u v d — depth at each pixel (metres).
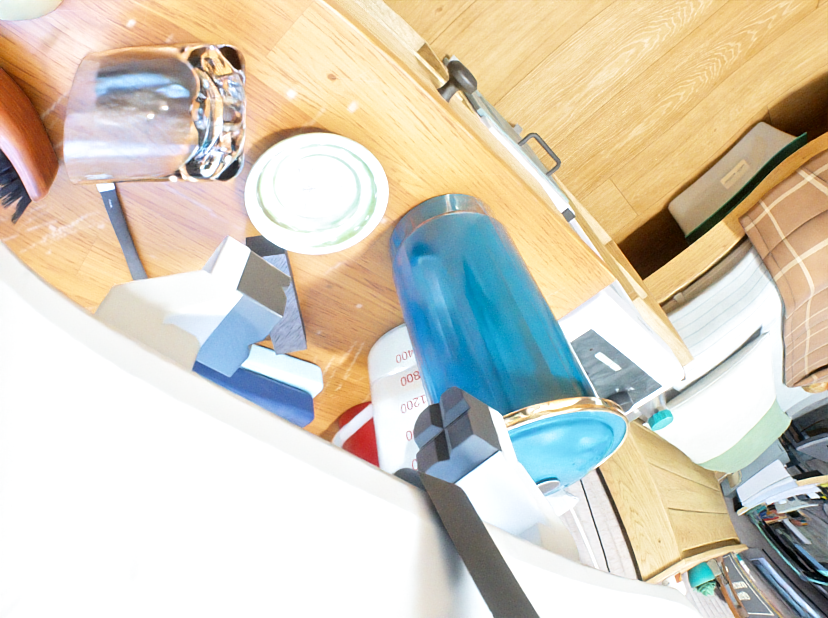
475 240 0.345
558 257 0.467
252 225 0.371
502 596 0.055
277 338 0.430
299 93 0.307
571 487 1.167
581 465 0.275
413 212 0.385
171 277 0.074
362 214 0.367
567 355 0.290
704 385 1.221
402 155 0.354
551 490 0.284
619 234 1.633
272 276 0.095
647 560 1.108
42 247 0.339
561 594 0.071
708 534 1.421
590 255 0.475
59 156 0.292
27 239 0.328
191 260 0.383
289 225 0.364
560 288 0.502
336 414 0.588
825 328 1.308
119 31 0.245
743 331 1.170
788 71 1.247
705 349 1.217
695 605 1.321
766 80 1.251
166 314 0.067
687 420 1.238
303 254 0.401
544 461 0.260
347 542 0.051
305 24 0.277
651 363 0.705
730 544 1.759
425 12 1.011
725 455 1.685
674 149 1.411
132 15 0.241
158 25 0.253
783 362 1.479
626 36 1.116
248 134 0.320
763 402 1.316
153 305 0.066
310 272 0.417
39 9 0.208
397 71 0.310
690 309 1.281
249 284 0.088
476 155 0.367
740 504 3.101
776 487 2.567
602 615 0.073
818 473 2.854
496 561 0.061
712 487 1.915
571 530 1.043
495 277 0.321
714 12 1.068
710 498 1.751
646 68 1.192
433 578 0.056
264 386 0.439
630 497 1.222
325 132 0.330
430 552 0.059
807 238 1.029
